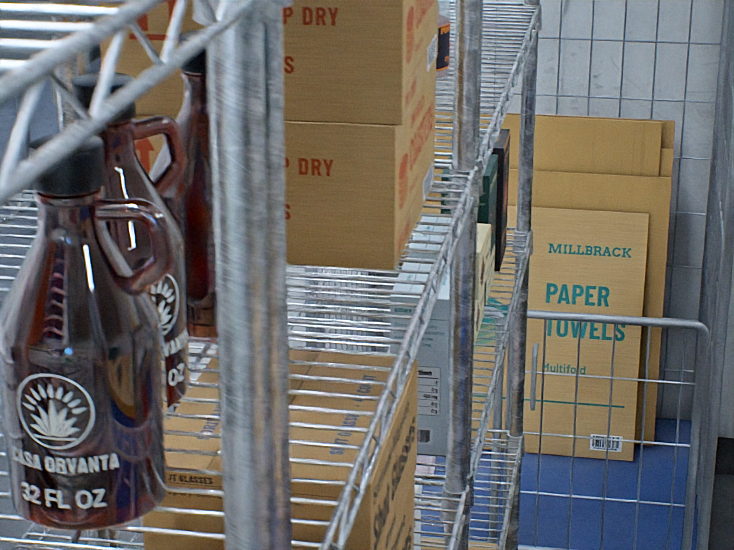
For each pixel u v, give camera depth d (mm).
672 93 3496
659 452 3571
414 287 1821
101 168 905
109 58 503
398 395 1189
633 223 3460
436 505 1806
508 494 2792
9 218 1503
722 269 2861
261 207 716
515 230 2620
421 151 1487
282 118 745
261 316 734
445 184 1605
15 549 1658
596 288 3492
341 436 1373
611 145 3453
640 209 3462
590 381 3520
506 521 2474
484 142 1742
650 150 3441
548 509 3325
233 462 758
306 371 1503
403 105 1315
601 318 2932
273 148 741
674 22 3440
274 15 693
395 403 1176
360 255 1362
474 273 1724
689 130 3518
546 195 3491
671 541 3202
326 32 1298
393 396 1172
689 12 3427
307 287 1329
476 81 1611
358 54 1300
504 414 3563
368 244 1357
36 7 513
